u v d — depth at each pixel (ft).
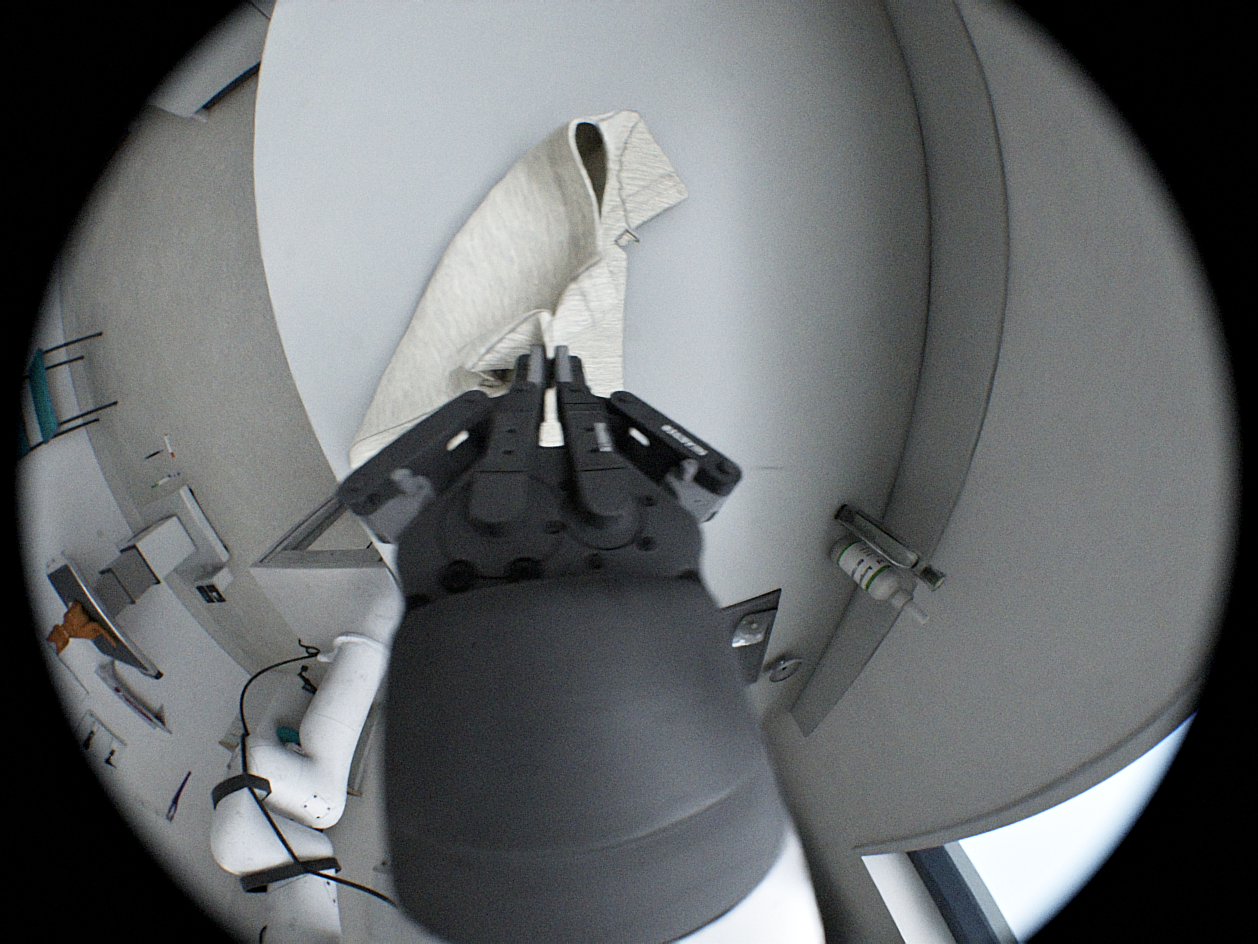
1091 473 0.350
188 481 2.559
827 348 0.746
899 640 1.112
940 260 0.630
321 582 1.152
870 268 0.658
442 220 0.465
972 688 0.703
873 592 0.921
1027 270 0.400
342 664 1.173
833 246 0.620
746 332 0.690
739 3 0.274
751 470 0.875
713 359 0.707
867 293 0.691
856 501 1.048
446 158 0.407
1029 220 0.328
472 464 0.344
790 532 1.034
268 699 3.869
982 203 0.416
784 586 1.180
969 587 0.772
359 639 1.315
